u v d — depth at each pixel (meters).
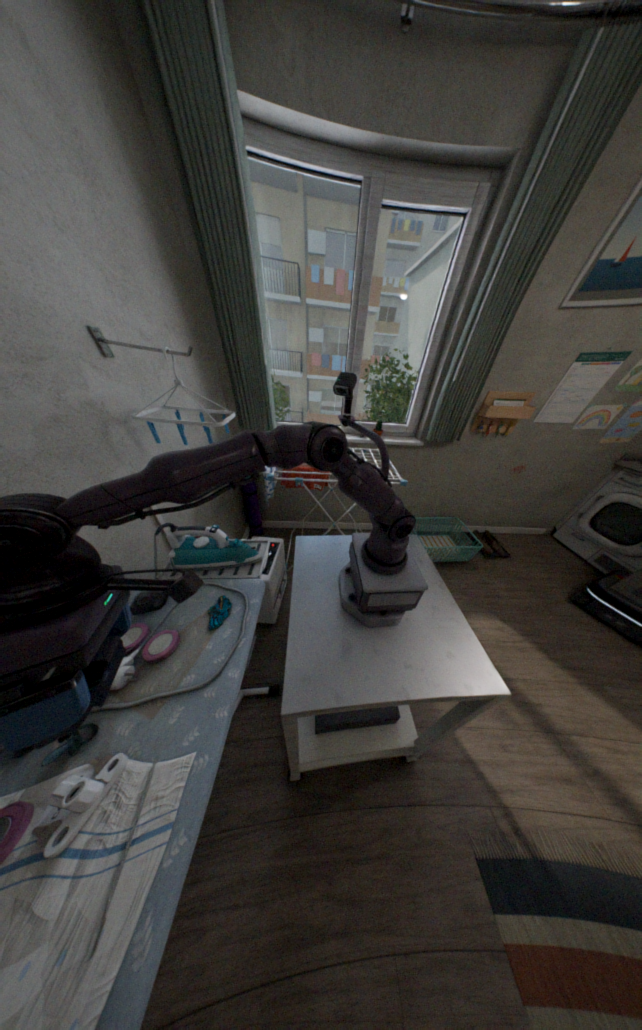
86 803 0.406
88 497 0.213
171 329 1.044
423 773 1.073
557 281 1.352
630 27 1.009
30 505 0.199
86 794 0.411
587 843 1.032
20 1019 0.341
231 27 0.969
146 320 0.910
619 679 1.485
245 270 1.190
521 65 1.040
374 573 0.582
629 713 1.364
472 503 2.267
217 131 1.005
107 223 0.804
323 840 0.939
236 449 0.261
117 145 0.886
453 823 0.998
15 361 0.565
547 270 1.323
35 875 0.389
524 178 1.122
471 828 0.997
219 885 0.882
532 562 2.195
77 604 0.223
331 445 0.316
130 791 0.427
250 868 0.899
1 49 0.652
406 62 1.008
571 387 1.671
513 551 2.297
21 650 0.203
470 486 2.139
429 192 1.190
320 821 0.963
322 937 0.842
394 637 0.622
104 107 0.865
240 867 0.900
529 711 1.290
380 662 0.571
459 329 1.423
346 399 0.809
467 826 0.999
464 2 0.946
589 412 1.793
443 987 0.827
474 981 0.839
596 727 1.291
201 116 0.993
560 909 0.931
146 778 0.435
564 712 1.313
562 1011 0.843
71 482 0.653
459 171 1.186
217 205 1.089
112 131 0.877
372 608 0.603
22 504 0.198
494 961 0.860
